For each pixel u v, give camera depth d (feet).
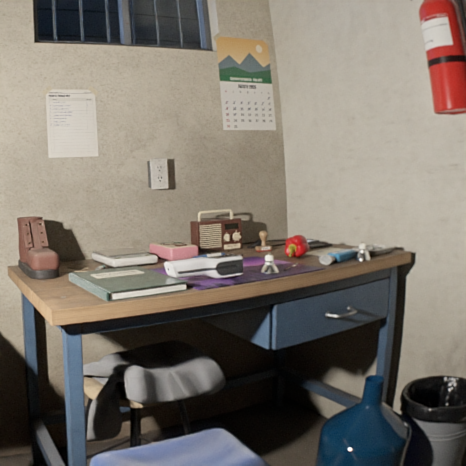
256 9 6.542
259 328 4.132
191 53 6.240
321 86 5.739
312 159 6.005
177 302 3.584
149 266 4.965
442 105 3.498
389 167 4.726
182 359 4.250
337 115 5.500
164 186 5.911
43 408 5.624
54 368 5.673
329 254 4.296
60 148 5.763
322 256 4.256
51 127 5.743
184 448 2.948
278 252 5.226
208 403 6.184
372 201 4.998
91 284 3.849
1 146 5.594
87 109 5.858
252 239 6.396
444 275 3.946
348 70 5.243
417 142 4.309
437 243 4.061
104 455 2.954
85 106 5.853
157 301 3.544
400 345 4.475
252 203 6.409
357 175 5.225
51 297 3.757
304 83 6.055
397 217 4.625
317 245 5.407
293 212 6.425
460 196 3.767
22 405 5.563
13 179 5.618
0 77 5.611
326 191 5.767
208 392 3.948
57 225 5.731
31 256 4.634
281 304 3.948
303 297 4.009
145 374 3.818
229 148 6.338
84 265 5.281
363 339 5.066
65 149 5.777
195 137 6.213
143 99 6.046
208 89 6.285
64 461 5.345
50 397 5.650
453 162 3.845
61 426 5.672
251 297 3.862
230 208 6.317
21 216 5.629
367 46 4.892
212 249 5.722
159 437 5.779
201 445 2.955
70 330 3.473
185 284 3.722
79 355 3.485
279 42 6.483
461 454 3.021
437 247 4.059
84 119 5.845
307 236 6.144
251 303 3.861
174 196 6.114
